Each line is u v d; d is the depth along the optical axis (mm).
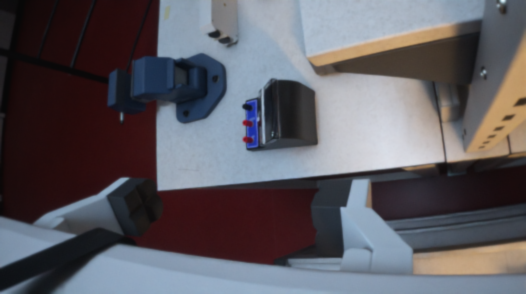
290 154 582
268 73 621
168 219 1966
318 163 554
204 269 56
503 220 682
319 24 196
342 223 83
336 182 94
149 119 2139
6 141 3749
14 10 3952
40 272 53
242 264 56
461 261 462
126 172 2220
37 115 3192
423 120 471
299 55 590
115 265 60
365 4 181
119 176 2260
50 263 57
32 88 3374
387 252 61
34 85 3348
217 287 51
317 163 555
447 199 1207
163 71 620
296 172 573
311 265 594
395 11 172
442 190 1221
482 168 898
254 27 648
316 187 1358
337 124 543
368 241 66
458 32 164
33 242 72
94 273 58
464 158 436
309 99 543
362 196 84
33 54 3511
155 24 2223
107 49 2527
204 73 674
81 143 2589
